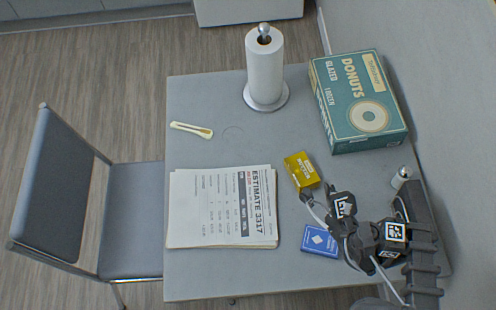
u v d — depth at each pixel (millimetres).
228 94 1304
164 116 2178
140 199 1411
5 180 2050
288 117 1250
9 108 2265
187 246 1061
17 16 2360
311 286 1010
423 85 1101
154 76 2313
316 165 1167
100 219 1921
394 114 1145
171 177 1159
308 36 2388
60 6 2323
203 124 1256
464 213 950
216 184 1141
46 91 2307
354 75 1217
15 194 2009
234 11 2324
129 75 2327
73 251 1179
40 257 1066
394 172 1142
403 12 1187
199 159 1198
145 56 2388
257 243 1055
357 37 1680
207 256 1061
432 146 1083
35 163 1074
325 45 2278
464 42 878
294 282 1017
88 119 2198
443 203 1052
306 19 2453
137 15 2503
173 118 1273
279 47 1073
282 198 1125
